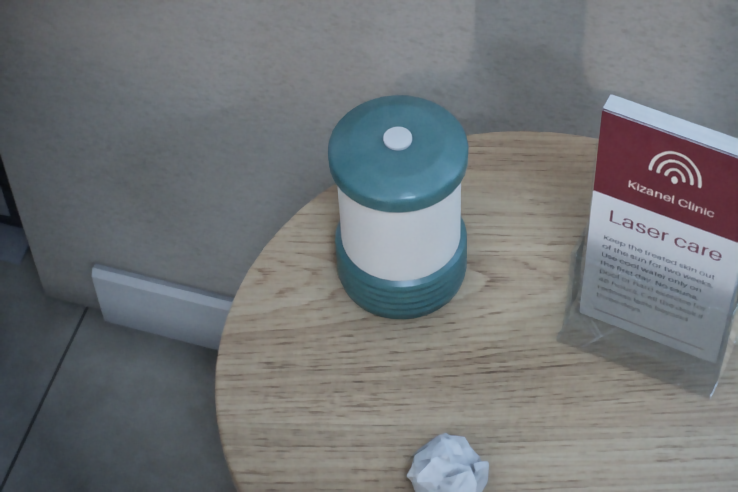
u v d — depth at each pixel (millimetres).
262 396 1100
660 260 1062
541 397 1104
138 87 1452
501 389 1107
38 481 1627
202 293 1672
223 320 1686
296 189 1504
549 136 1250
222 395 1100
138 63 1427
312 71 1375
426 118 1074
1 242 1815
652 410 1098
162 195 1568
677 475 1066
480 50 1303
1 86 1506
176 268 1658
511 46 1290
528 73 1308
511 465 1070
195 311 1688
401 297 1117
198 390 1703
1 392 1693
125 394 1697
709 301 1071
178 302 1683
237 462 1067
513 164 1232
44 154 1570
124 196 1587
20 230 1824
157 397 1696
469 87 1339
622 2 1224
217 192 1540
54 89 1488
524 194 1214
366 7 1300
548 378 1113
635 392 1107
